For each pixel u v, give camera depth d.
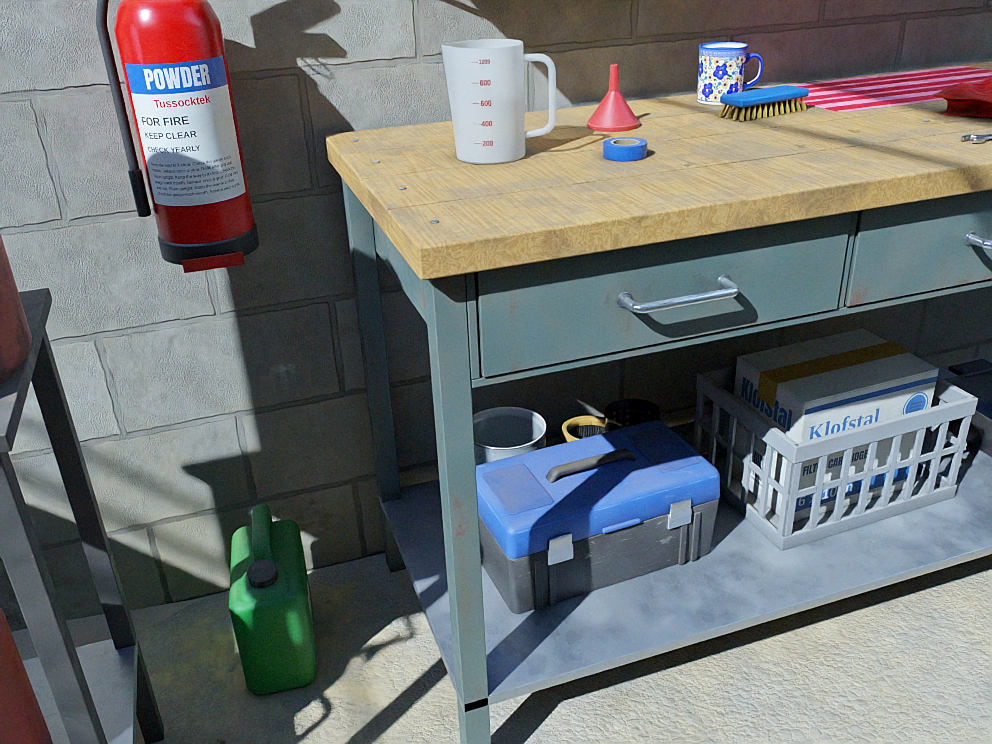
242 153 1.357
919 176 1.121
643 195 1.076
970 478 1.750
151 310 1.516
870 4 1.719
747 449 1.615
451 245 0.951
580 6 1.535
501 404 1.835
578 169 1.197
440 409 1.075
